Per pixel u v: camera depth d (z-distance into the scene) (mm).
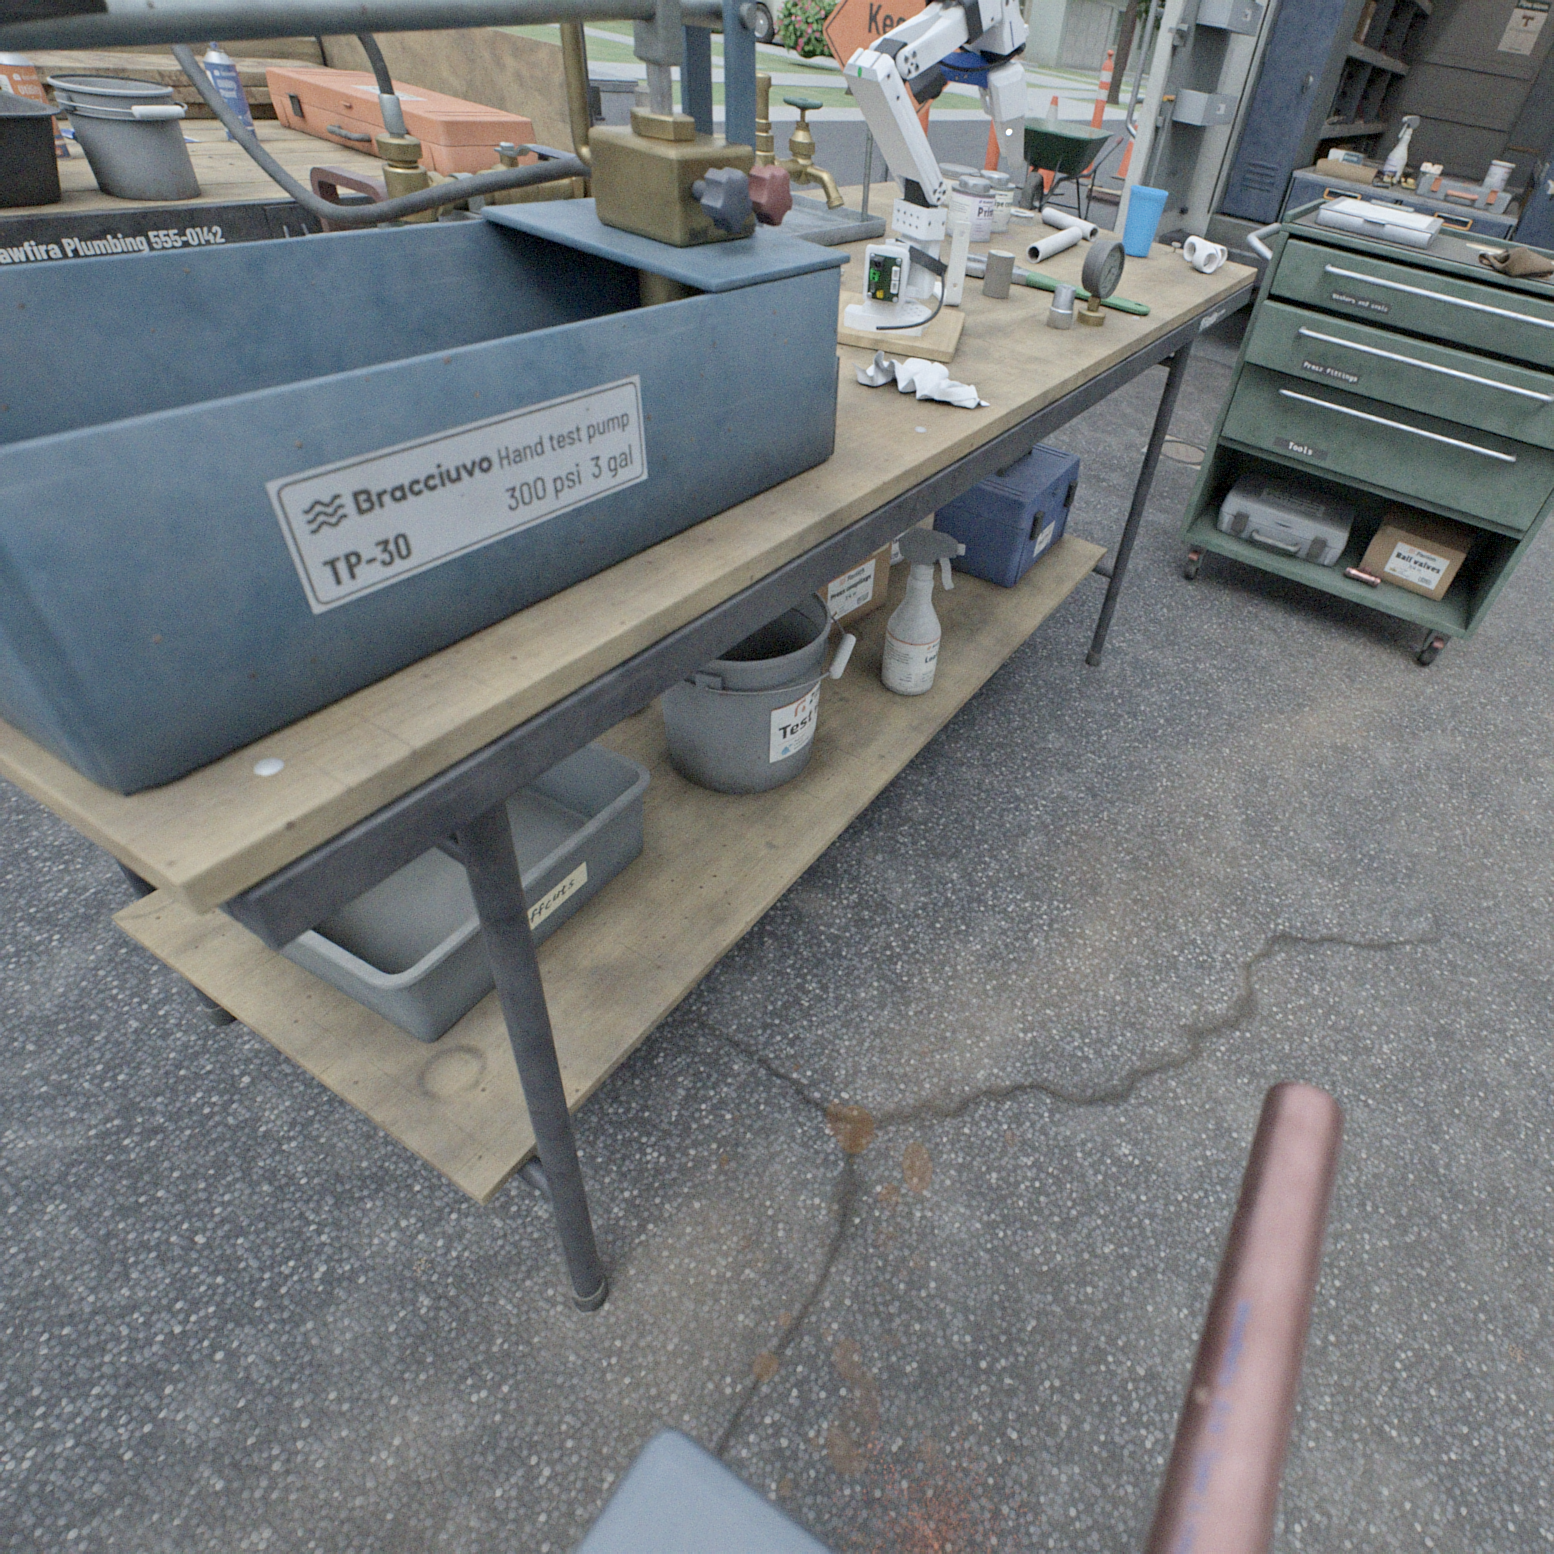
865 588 1577
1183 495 2991
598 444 479
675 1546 189
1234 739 1955
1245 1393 188
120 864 962
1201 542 2383
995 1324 1012
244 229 1895
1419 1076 1351
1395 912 1614
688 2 515
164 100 1742
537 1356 928
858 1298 1012
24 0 292
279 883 356
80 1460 818
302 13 360
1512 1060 1399
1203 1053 1327
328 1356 902
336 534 373
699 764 1194
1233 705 2057
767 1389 934
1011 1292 1040
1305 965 1487
